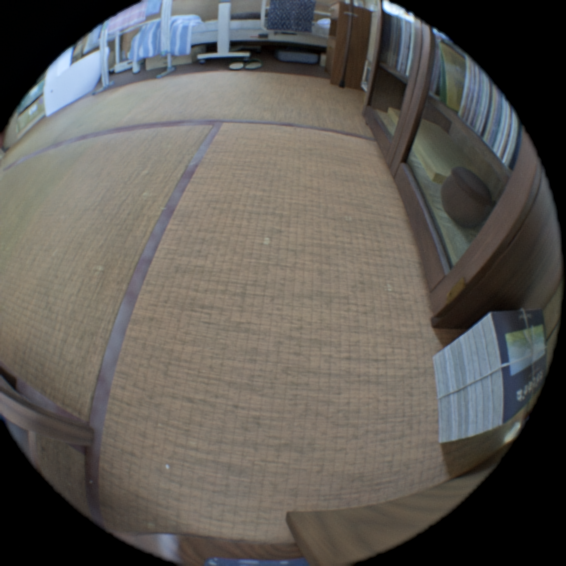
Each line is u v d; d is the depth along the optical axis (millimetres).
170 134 701
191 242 457
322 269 435
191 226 479
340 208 524
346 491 243
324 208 520
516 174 154
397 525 115
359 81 1081
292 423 301
